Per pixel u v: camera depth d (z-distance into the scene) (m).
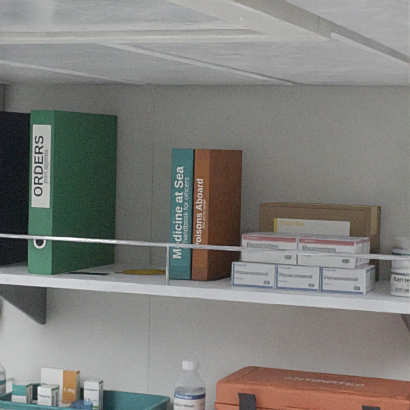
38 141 2.079
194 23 1.169
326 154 2.170
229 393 2.046
